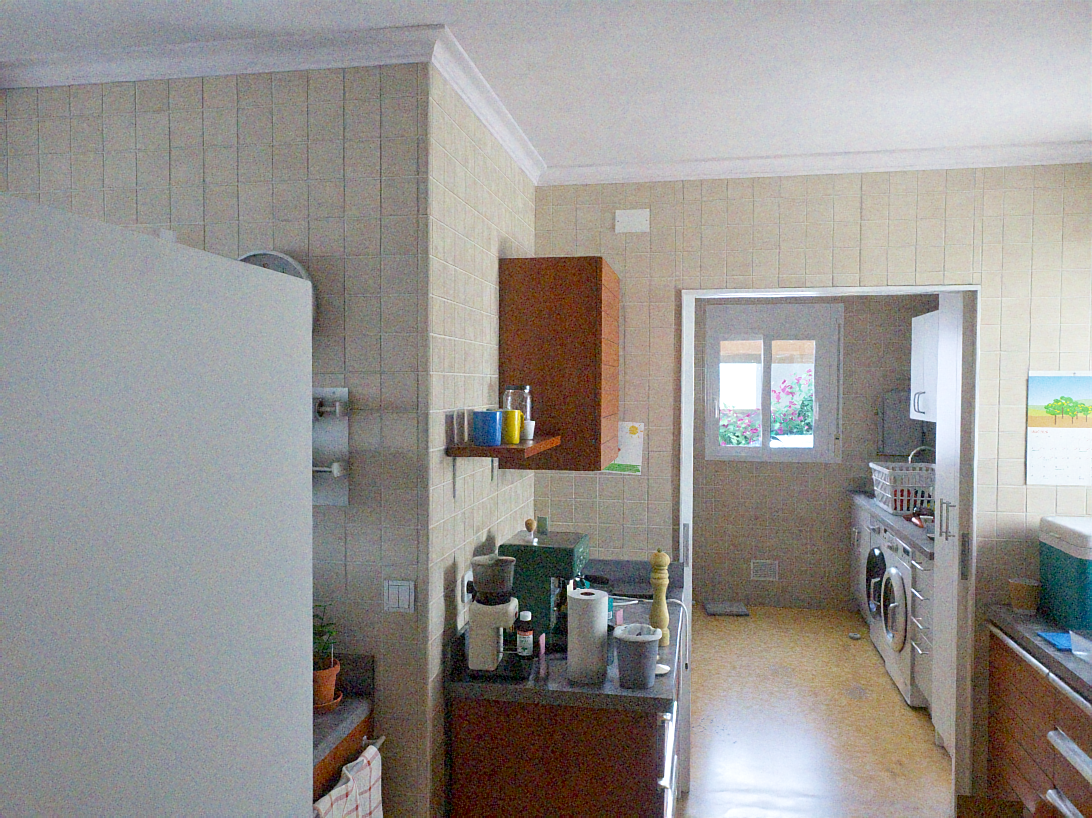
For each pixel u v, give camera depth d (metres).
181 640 1.096
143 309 1.012
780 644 5.424
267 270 1.316
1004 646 3.003
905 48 2.195
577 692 2.220
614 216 3.387
